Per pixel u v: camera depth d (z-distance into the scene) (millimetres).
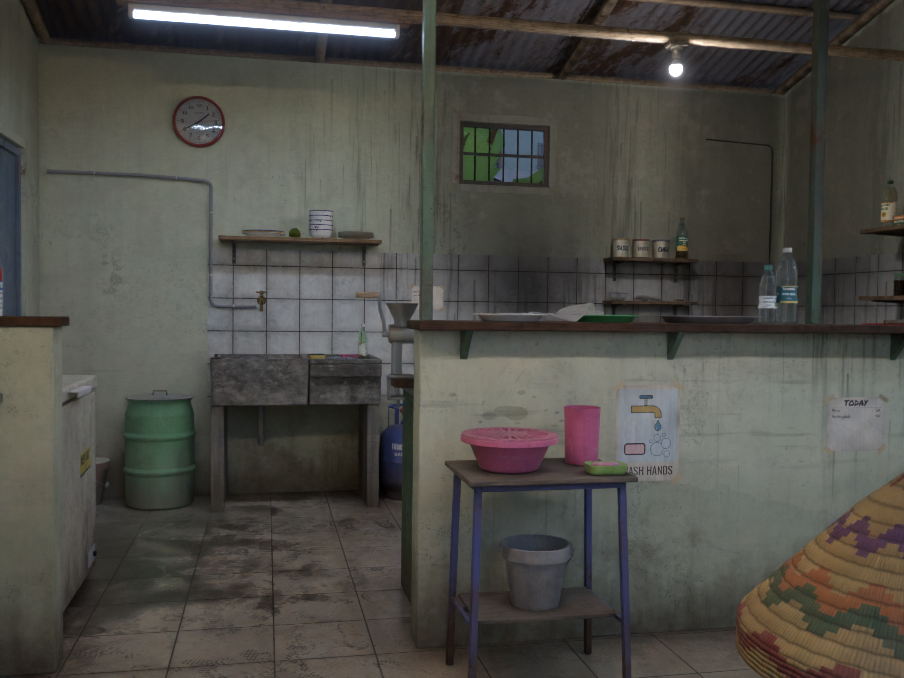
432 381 2962
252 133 5377
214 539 4361
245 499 5275
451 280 5656
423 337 2950
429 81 2961
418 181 5596
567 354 3055
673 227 5962
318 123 5455
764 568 3242
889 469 3334
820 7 3245
